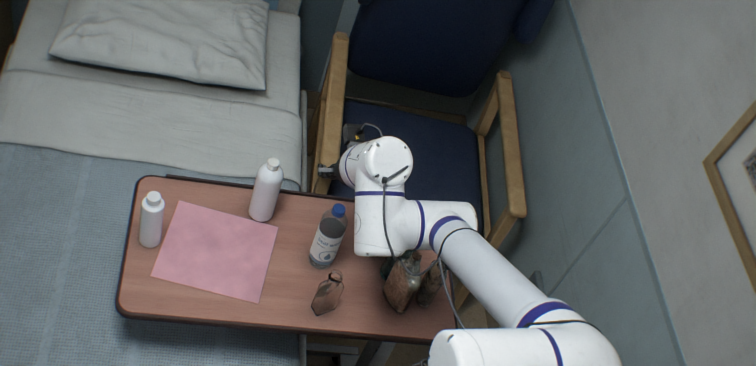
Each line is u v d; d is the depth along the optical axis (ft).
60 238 6.825
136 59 8.021
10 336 6.188
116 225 7.040
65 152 7.385
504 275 4.413
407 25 9.235
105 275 6.714
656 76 7.196
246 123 8.188
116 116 7.788
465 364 3.392
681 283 6.470
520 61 10.233
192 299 6.121
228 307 6.161
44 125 7.488
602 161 7.924
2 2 9.337
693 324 6.261
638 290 7.042
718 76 6.352
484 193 9.694
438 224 5.195
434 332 6.520
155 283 6.122
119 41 8.014
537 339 3.579
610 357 3.643
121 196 7.233
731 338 5.829
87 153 7.419
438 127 9.844
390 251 5.178
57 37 7.914
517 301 4.174
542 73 9.544
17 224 6.790
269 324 6.167
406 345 9.635
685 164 6.619
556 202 8.767
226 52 8.313
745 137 5.916
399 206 5.240
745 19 6.128
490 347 3.474
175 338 6.514
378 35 9.453
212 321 6.058
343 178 5.577
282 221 6.804
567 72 8.911
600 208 7.846
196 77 8.205
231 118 8.173
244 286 6.308
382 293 6.620
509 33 9.296
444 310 6.681
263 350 6.658
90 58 7.965
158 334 6.508
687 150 6.617
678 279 6.515
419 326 6.517
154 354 6.393
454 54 9.605
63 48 7.874
